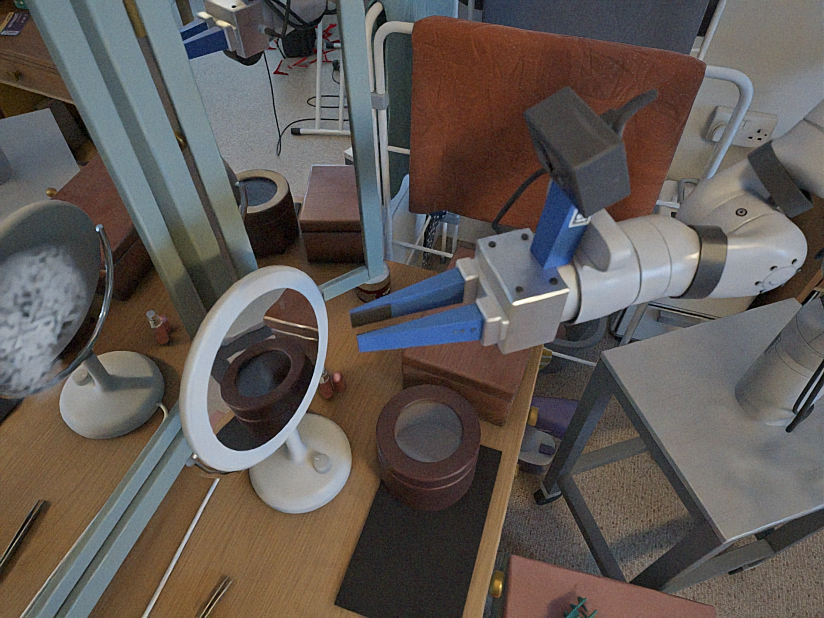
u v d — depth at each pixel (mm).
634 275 407
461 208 1033
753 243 411
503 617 844
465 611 583
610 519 1381
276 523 646
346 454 680
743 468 776
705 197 454
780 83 1330
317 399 754
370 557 616
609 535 1356
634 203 876
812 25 1224
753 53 1302
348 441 699
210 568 615
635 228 419
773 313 958
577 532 1362
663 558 879
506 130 876
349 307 861
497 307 400
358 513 652
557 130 319
